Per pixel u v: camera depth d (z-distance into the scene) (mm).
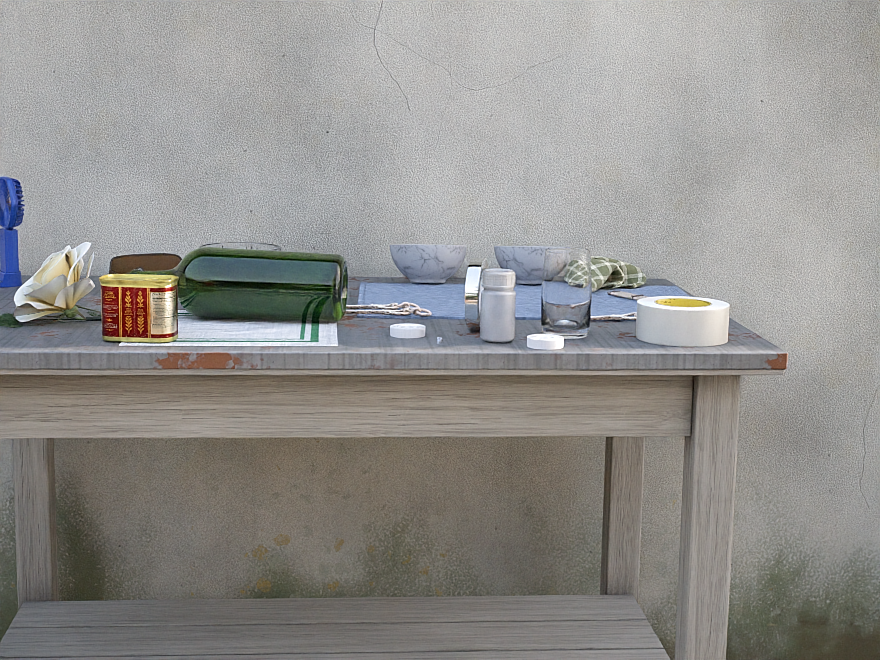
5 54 2471
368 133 2540
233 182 2537
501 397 1938
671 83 2565
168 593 2658
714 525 1973
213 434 1917
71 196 2520
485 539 2686
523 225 2589
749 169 2602
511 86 2545
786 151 2602
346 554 2670
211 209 2543
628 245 2610
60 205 2522
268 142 2530
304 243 2565
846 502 2727
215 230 2549
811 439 2700
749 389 2674
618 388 1948
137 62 2490
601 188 2588
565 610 2485
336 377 1916
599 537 2702
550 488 2678
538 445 2662
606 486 2572
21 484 2460
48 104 2491
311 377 1914
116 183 2522
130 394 1900
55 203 2520
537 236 2594
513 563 2698
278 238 2560
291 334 1964
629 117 2570
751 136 2592
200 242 2551
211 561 2653
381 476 2650
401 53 2521
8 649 2280
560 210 2589
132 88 2497
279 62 2508
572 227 2596
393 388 1925
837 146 2607
